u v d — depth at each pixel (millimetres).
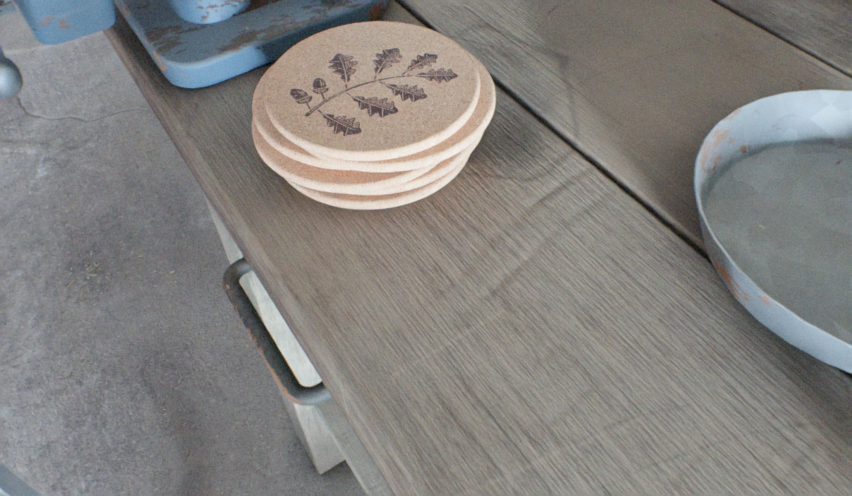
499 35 393
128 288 1403
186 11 375
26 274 1432
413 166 283
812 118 315
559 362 253
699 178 283
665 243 289
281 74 315
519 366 252
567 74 367
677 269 280
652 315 265
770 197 301
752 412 238
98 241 1488
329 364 257
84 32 349
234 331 1328
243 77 372
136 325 1342
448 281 278
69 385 1259
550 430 235
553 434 234
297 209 306
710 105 348
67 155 1674
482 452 231
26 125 1753
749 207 297
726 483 222
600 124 340
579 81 363
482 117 299
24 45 1992
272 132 303
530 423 237
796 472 224
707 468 225
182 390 1247
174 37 369
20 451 1177
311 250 290
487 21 403
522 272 280
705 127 337
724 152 305
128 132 1726
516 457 229
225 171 323
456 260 285
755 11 404
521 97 356
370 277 280
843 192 302
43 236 1501
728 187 305
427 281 278
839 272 273
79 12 341
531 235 293
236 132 342
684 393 243
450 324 264
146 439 1186
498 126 341
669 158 323
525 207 304
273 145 301
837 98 310
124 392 1247
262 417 1209
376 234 296
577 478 224
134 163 1650
